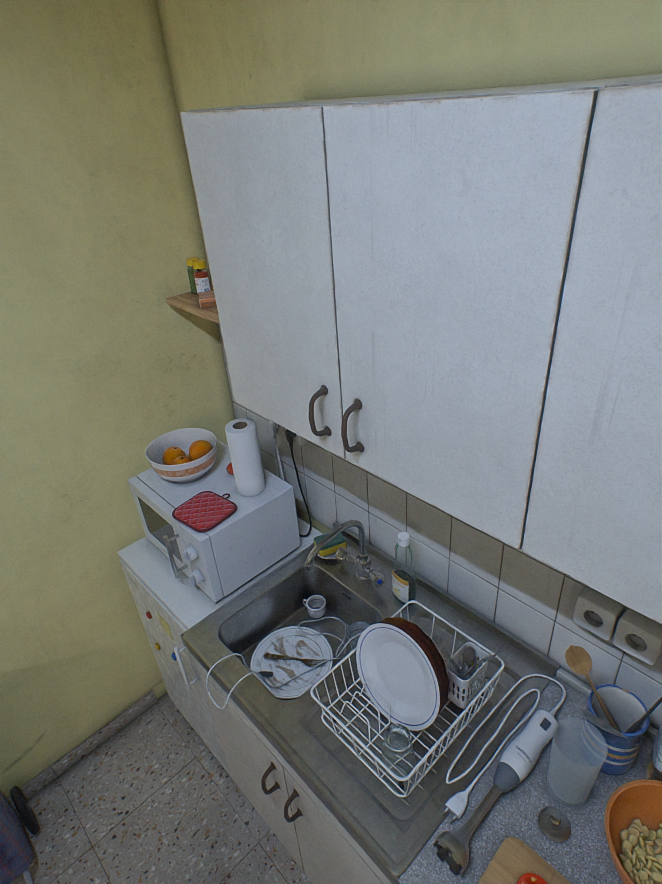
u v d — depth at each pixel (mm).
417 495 1022
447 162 705
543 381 734
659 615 757
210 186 1091
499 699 1344
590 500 758
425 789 1187
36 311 1513
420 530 1562
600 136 573
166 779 2093
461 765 1217
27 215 1423
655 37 761
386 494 1608
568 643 1328
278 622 1750
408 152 740
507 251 695
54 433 1662
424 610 1574
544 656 1396
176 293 1772
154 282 1709
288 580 1725
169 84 1547
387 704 1298
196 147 1072
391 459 1034
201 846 1903
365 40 1070
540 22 849
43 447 1655
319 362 1071
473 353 797
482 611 1512
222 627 1584
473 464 887
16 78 1319
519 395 770
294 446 1876
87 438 1738
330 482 1804
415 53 1008
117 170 1530
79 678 2049
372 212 824
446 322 809
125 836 1947
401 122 729
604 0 784
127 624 2112
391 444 1015
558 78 860
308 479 1900
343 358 1013
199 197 1134
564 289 663
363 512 1736
